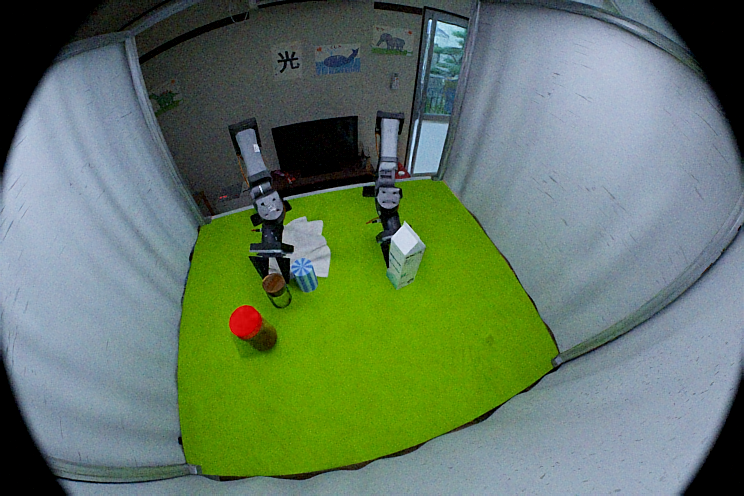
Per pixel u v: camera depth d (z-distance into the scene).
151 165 0.491
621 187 0.305
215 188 1.881
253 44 0.993
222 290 0.683
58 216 0.131
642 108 0.161
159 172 0.547
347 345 0.607
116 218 0.342
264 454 0.406
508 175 0.697
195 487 0.244
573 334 0.534
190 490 0.218
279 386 0.523
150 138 0.466
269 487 0.304
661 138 0.148
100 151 0.238
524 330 0.640
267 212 0.464
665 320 0.174
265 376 0.535
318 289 0.709
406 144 2.225
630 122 0.213
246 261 0.761
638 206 0.273
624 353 0.250
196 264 0.741
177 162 1.473
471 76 0.664
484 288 0.735
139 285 0.424
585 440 0.125
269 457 0.404
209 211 2.052
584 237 0.457
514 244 0.760
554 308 0.603
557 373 0.479
